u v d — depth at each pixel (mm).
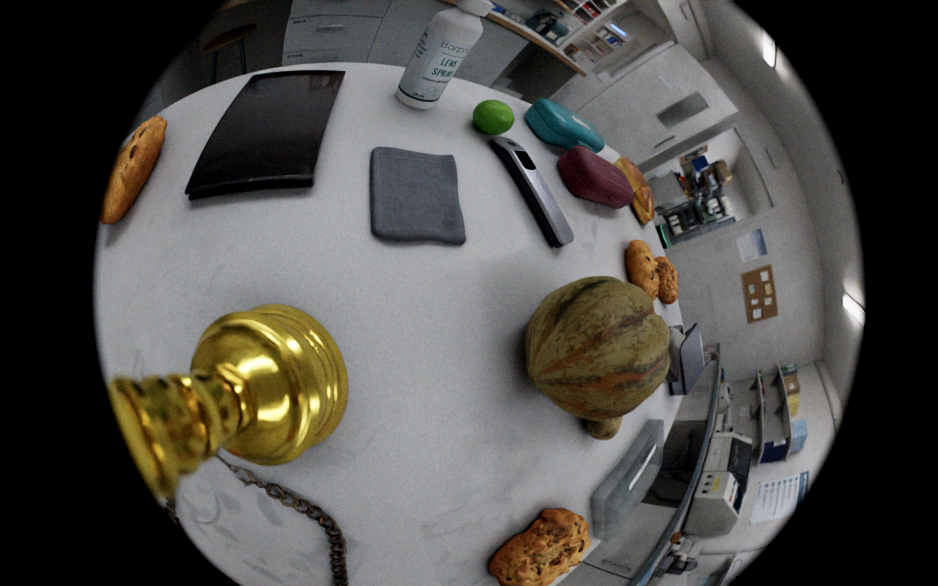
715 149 2058
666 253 2362
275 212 98
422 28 619
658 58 1135
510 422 146
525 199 211
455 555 94
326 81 115
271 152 89
